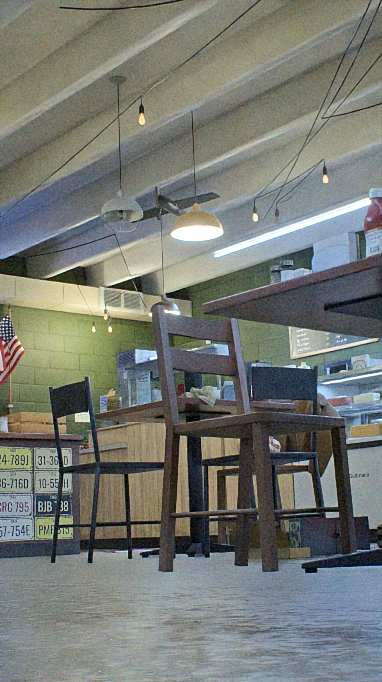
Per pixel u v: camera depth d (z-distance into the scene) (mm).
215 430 3174
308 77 7382
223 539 5683
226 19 6570
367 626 1237
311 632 1193
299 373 4668
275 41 6474
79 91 7546
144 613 1580
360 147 8096
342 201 9375
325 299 2784
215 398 5029
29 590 2421
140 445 8915
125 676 886
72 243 11196
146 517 8763
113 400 5402
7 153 8701
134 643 1151
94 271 12319
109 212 7291
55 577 3144
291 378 4639
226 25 6648
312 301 2802
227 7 6420
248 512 2983
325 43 6951
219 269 11845
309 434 5753
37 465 7043
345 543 3177
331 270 2563
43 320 11975
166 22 5996
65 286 11763
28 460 7005
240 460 3495
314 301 2803
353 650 1005
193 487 5309
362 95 7080
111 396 5406
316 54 7108
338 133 8263
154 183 8756
